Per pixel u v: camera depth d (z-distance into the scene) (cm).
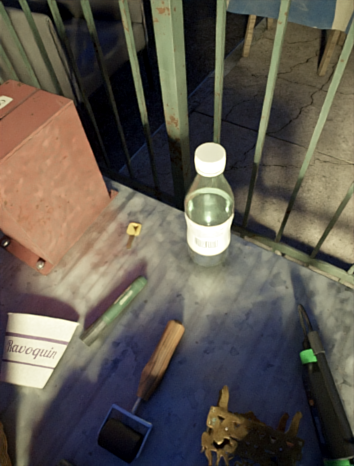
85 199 52.7
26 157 38.9
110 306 46.7
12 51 144.5
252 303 47.1
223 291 48.5
